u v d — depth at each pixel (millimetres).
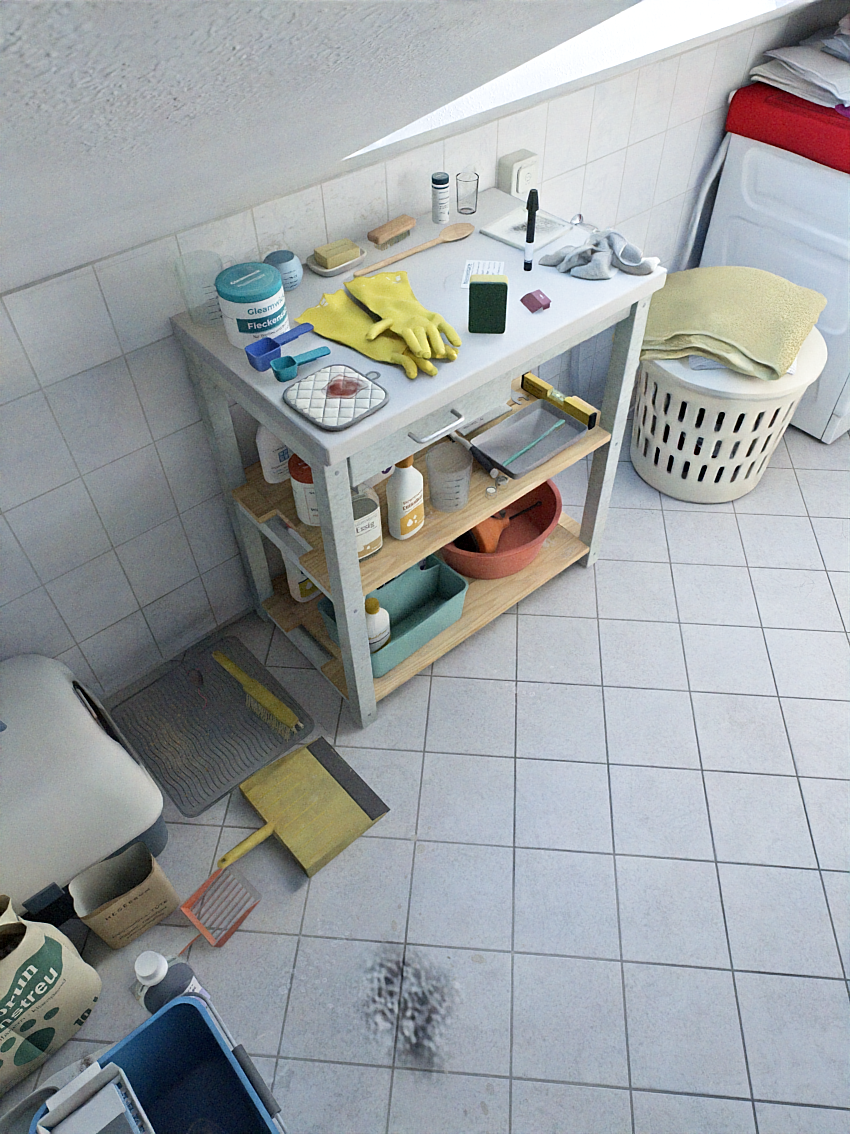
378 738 1855
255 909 1606
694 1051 1437
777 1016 1472
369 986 1512
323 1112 1383
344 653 1682
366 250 1625
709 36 1784
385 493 1724
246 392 1360
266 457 1689
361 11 388
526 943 1558
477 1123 1370
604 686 1942
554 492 2076
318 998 1499
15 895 1419
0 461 1430
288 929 1581
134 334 1459
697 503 2351
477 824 1717
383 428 1279
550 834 1701
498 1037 1454
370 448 1326
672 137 2149
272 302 1345
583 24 752
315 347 1401
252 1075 1211
